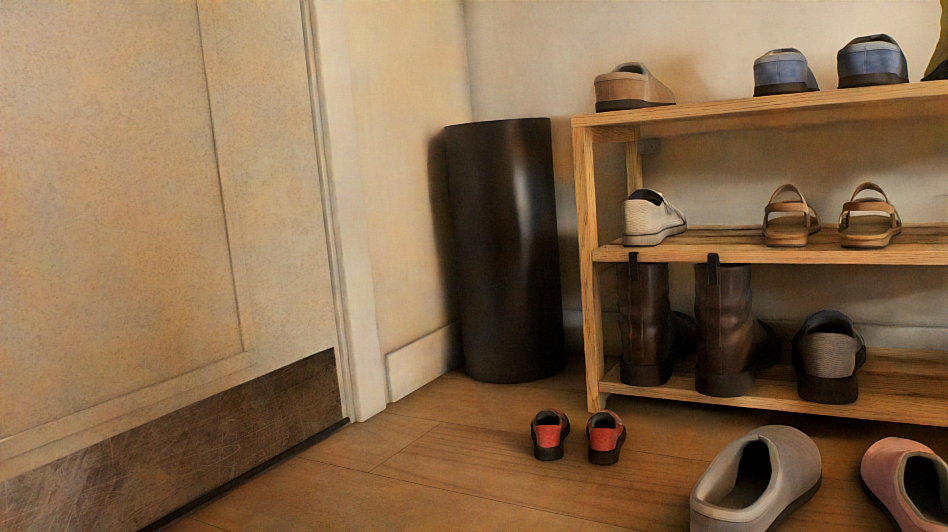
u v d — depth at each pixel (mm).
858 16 1055
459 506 828
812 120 1117
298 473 953
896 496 680
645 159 1274
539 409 1119
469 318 1274
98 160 751
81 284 736
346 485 906
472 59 1420
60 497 714
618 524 757
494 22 1379
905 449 720
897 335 1098
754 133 1168
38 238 696
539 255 1230
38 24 690
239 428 926
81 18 730
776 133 1150
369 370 1138
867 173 1089
